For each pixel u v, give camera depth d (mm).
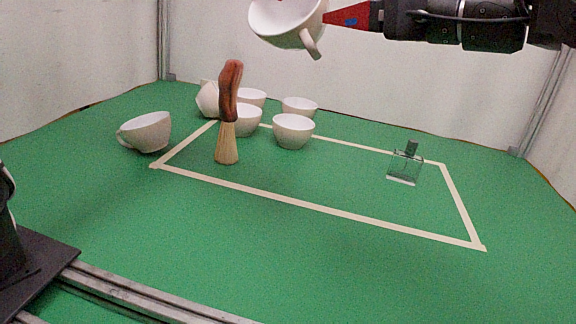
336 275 459
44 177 553
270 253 481
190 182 617
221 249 473
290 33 372
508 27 244
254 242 497
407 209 643
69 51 772
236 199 591
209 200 576
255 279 432
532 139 986
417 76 1028
